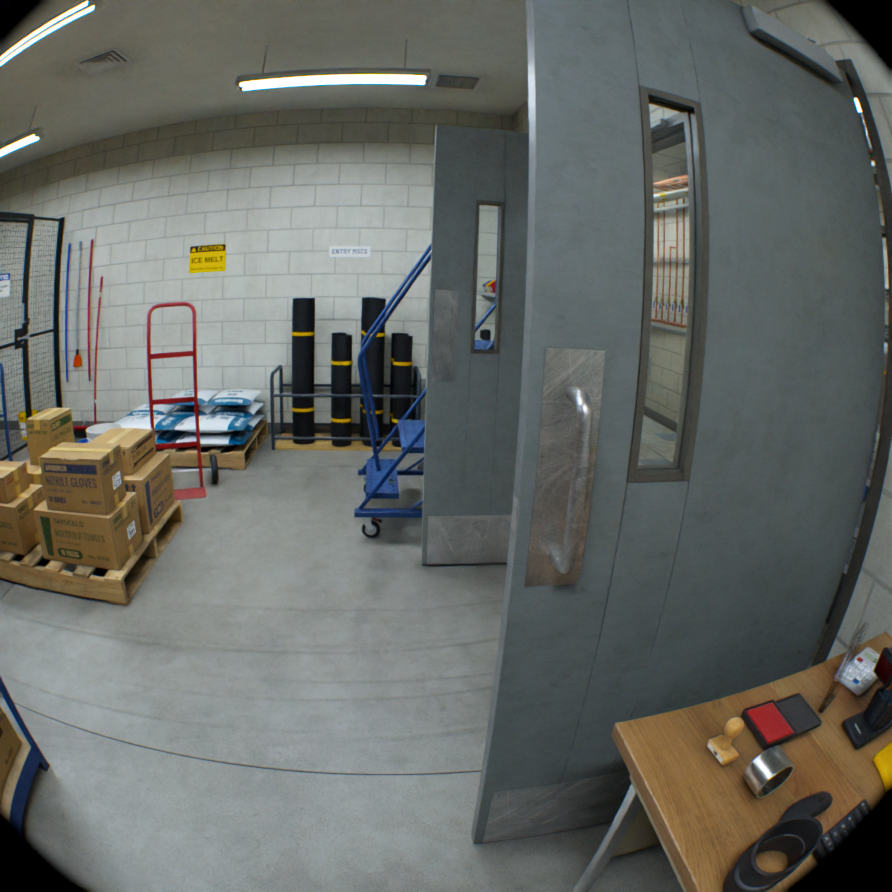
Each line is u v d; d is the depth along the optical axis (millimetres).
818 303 933
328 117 4614
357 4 2420
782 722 684
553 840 1211
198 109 4140
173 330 4947
